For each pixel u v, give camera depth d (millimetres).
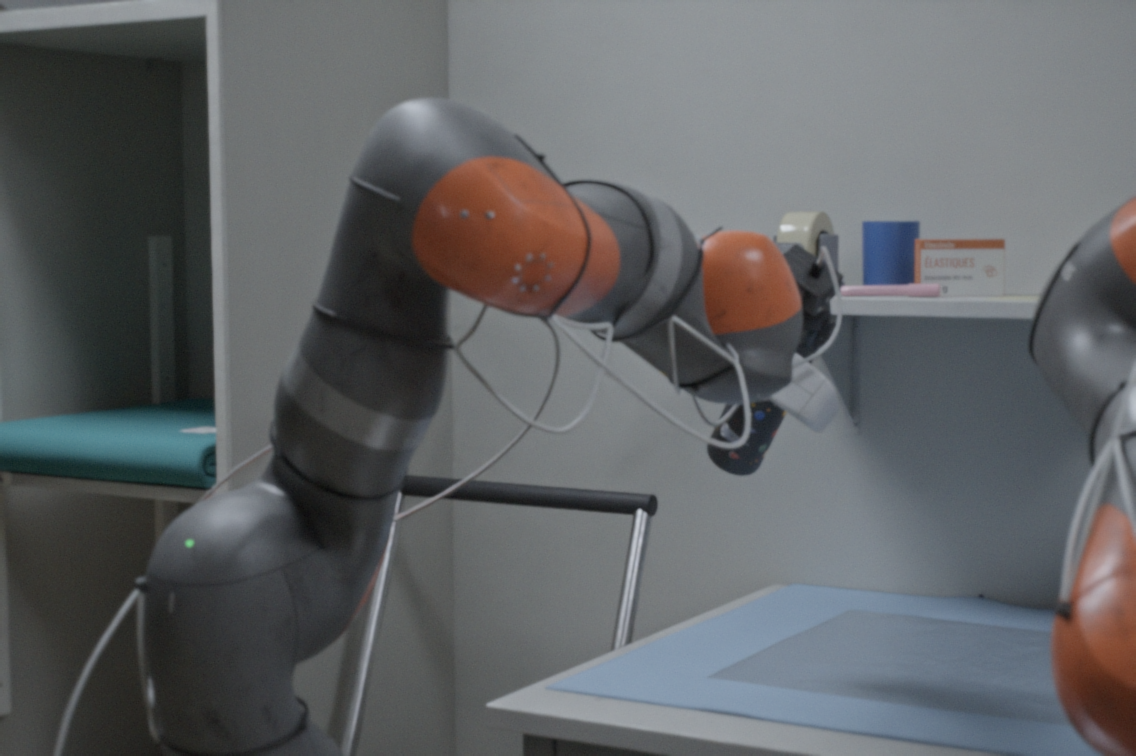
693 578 2856
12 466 2812
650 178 2841
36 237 3019
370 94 2832
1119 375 1539
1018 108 2546
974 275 2457
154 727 1666
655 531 2884
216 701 1623
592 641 2957
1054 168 2527
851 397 2693
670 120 2816
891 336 2664
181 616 1615
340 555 1683
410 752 2994
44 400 3047
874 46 2644
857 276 2683
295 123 2680
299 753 1662
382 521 1682
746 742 1935
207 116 3276
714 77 2773
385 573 2776
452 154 1503
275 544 1640
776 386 1818
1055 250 2535
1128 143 2475
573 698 2117
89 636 3157
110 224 3161
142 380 3243
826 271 1984
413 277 1594
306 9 2691
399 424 1589
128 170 3194
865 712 2044
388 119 1573
